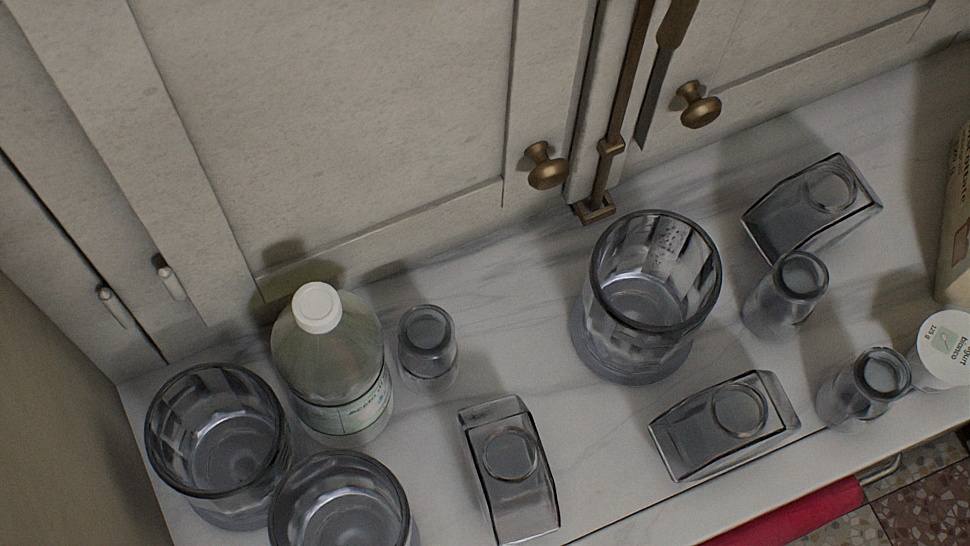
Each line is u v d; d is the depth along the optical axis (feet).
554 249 3.908
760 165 4.009
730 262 3.902
